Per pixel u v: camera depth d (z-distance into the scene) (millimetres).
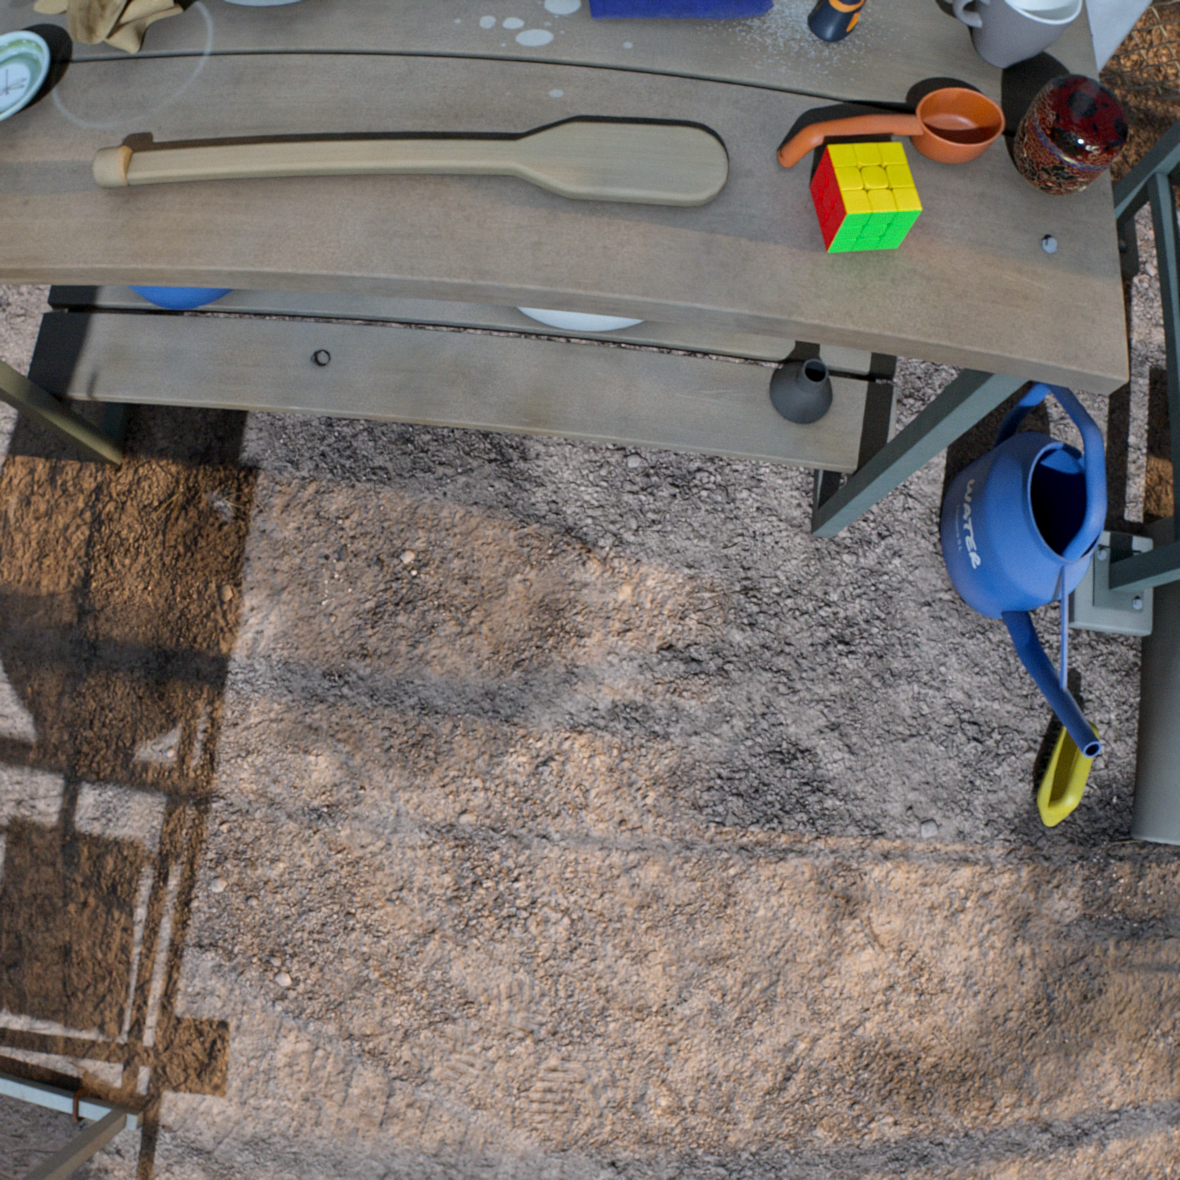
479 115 656
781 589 1321
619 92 660
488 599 1313
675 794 1281
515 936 1251
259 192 645
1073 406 1064
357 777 1277
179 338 1131
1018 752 1293
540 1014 1236
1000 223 651
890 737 1295
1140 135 1446
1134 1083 1225
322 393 1123
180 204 644
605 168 632
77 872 1249
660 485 1338
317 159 629
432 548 1322
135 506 1325
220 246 639
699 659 1306
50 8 617
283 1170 1196
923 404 1362
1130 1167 1205
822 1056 1232
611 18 671
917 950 1254
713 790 1282
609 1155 1209
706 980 1246
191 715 1285
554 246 641
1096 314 642
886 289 641
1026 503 1107
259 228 641
